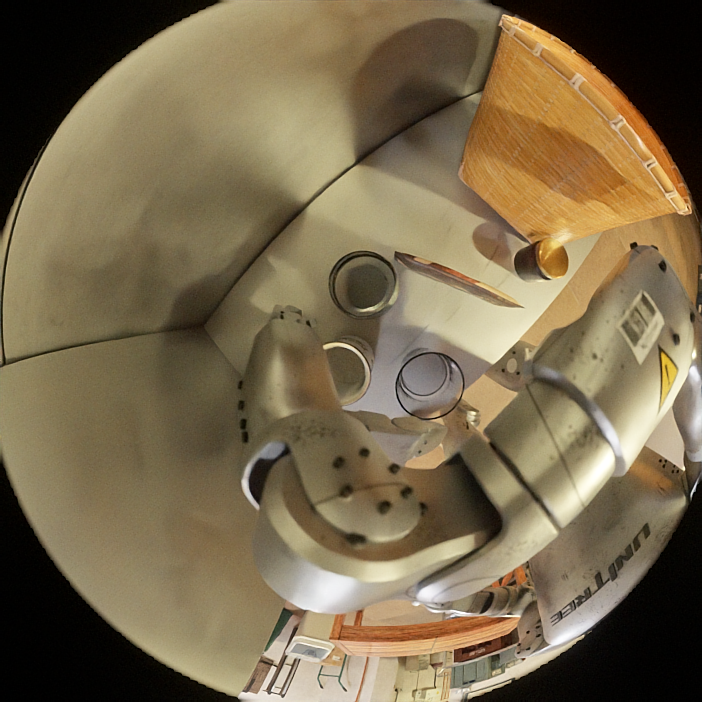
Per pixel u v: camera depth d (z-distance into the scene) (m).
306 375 0.116
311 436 0.081
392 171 0.344
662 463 0.070
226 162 0.186
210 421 0.298
